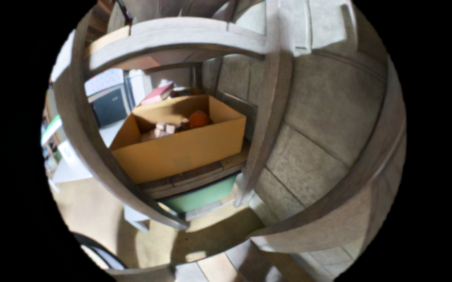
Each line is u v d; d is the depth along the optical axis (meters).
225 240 0.397
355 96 0.078
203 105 0.495
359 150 0.083
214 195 0.466
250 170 0.332
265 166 0.388
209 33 0.109
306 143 0.215
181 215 0.429
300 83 0.190
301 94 0.198
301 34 0.125
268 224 0.417
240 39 0.133
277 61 0.151
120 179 0.118
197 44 0.113
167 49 0.098
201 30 0.102
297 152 0.245
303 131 0.223
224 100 0.559
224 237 0.414
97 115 0.909
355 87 0.072
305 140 0.217
